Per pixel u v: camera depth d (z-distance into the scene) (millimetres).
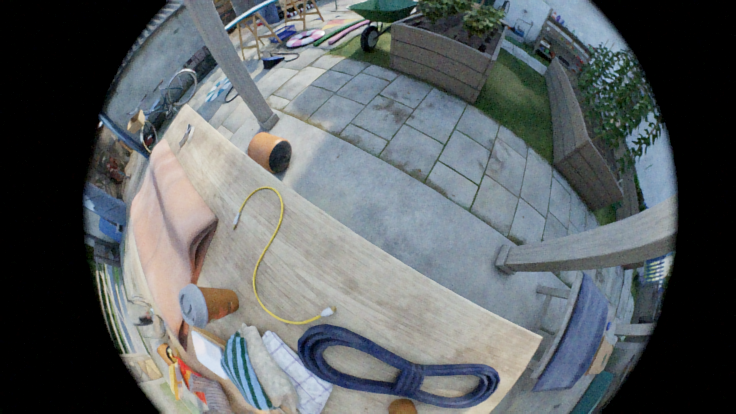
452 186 1146
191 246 255
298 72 1503
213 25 298
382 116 1294
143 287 225
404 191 1134
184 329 219
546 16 1078
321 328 239
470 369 212
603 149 804
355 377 232
